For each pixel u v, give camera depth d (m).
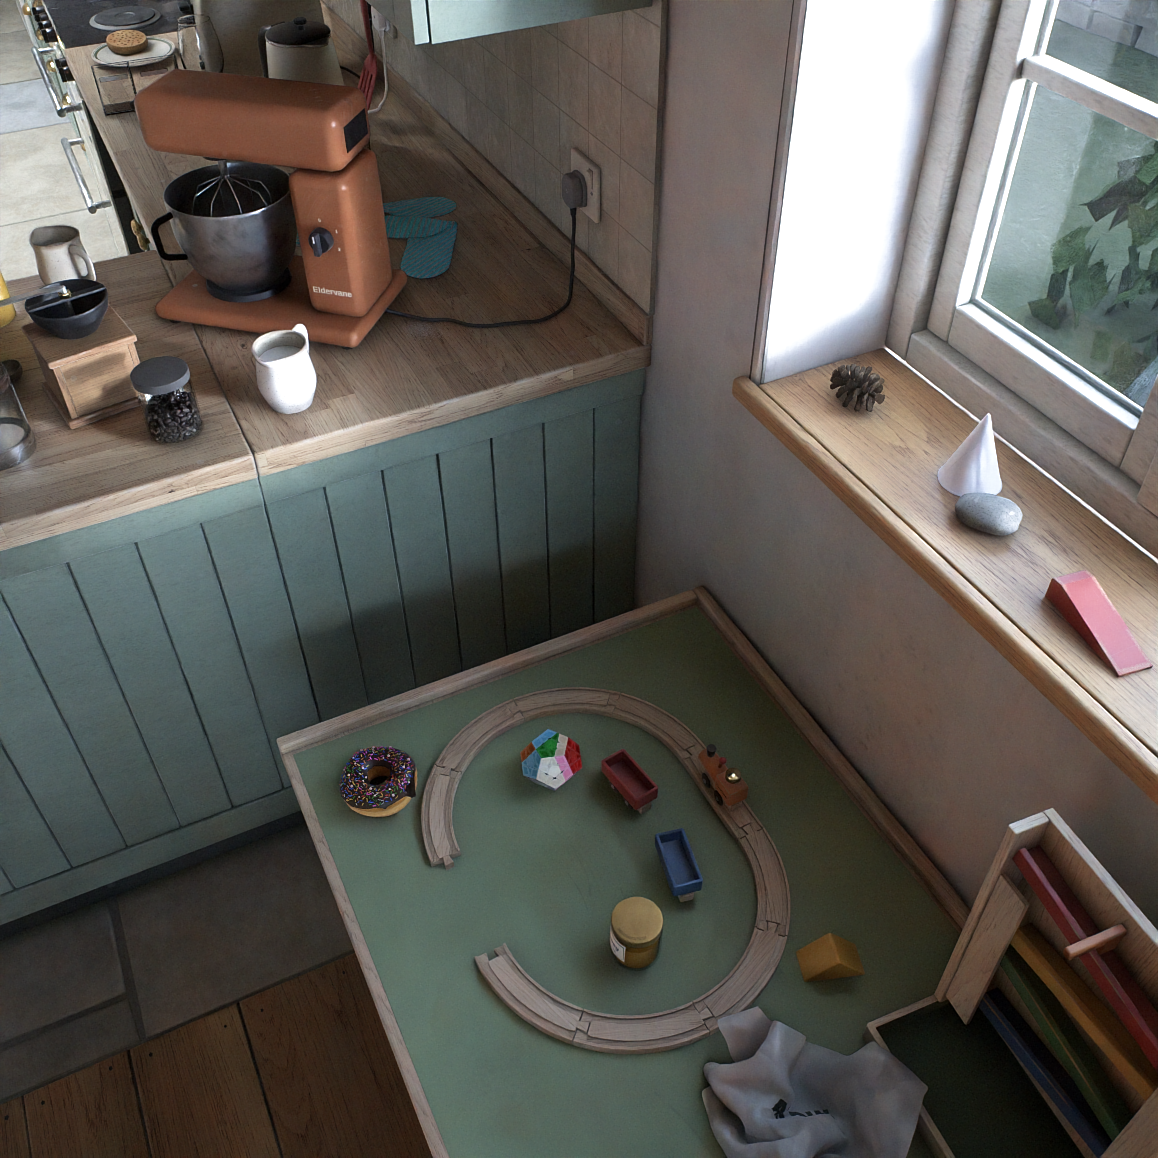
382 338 1.732
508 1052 1.291
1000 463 1.353
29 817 1.780
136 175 2.155
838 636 1.497
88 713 1.703
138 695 1.724
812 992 1.340
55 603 1.556
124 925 2.029
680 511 1.825
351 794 1.498
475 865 1.467
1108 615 1.142
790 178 1.293
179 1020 1.901
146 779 1.842
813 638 1.560
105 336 1.544
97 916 2.041
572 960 1.371
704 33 1.342
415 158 2.201
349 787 1.506
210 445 1.539
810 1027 1.309
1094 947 0.998
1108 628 1.134
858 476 1.338
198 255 1.675
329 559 1.725
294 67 2.071
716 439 1.633
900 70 1.267
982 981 1.198
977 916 1.166
